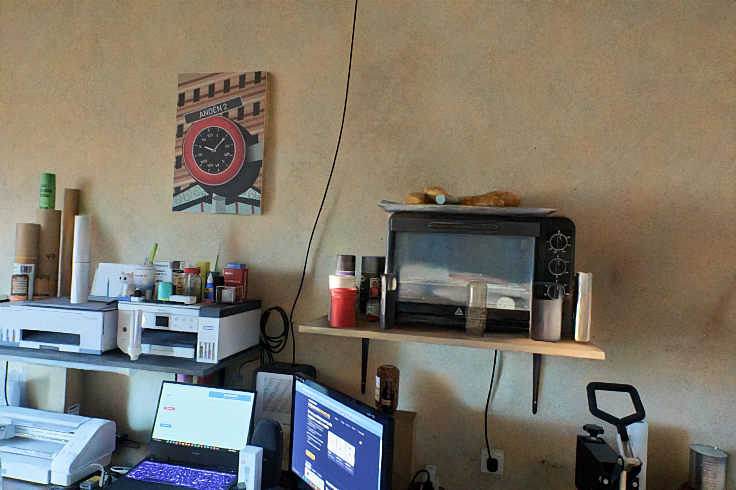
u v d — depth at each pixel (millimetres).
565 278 1354
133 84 2064
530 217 1377
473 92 1767
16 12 2192
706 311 1603
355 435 1352
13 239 2183
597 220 1674
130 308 1660
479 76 1763
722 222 1596
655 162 1638
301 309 1896
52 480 1614
